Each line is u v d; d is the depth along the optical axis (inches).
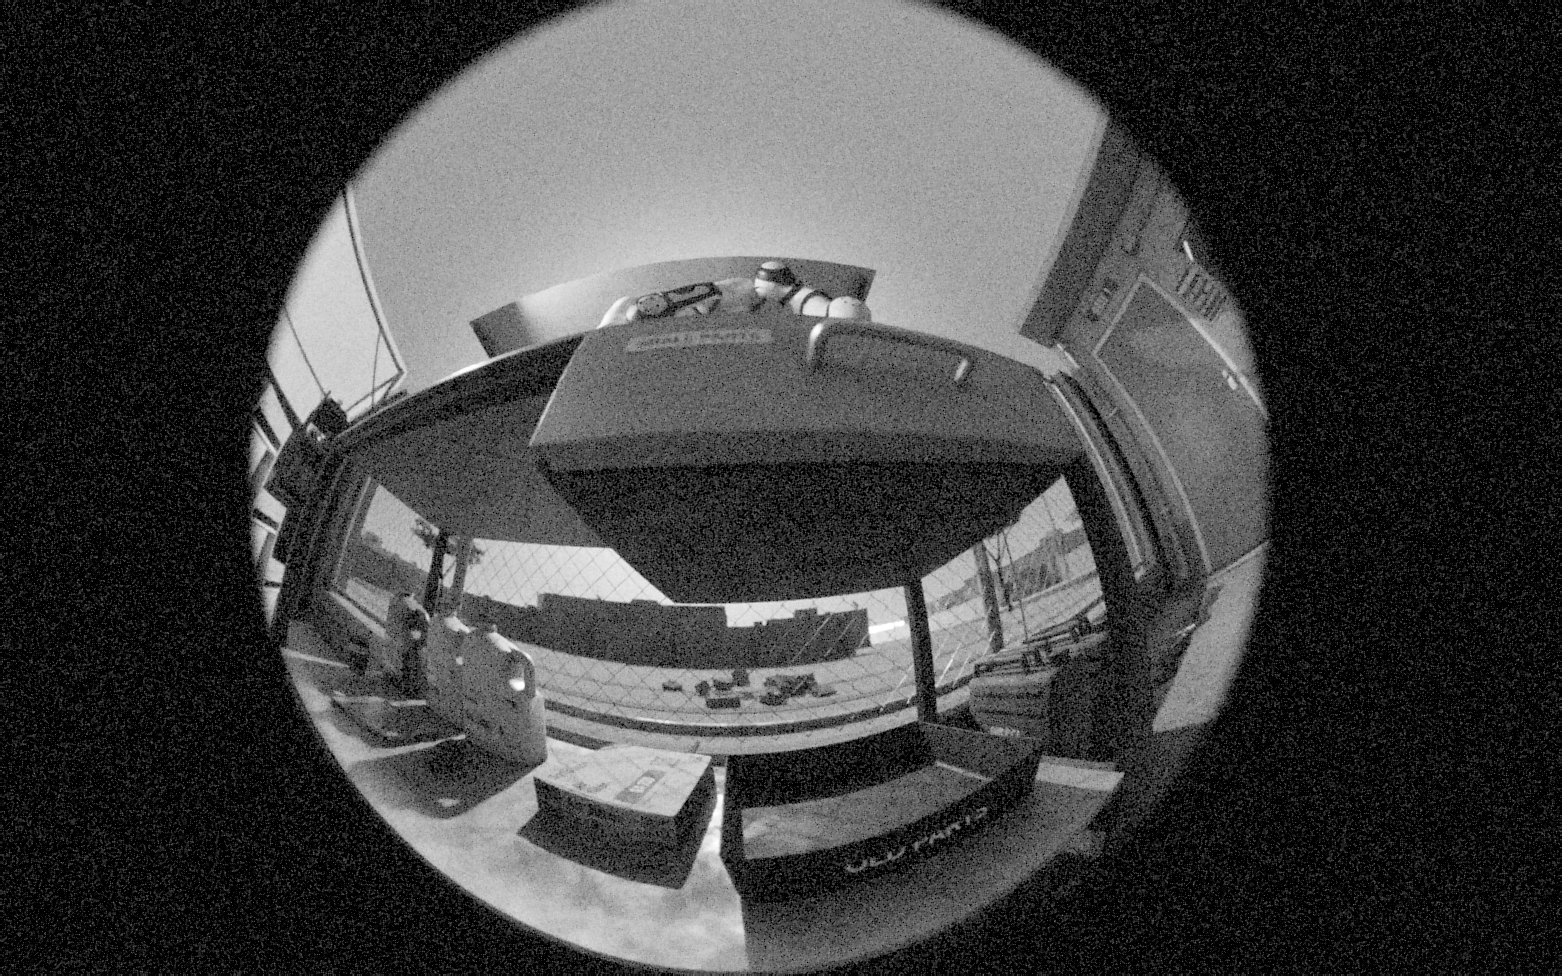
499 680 12.67
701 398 7.51
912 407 7.84
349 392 38.88
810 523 11.35
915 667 23.38
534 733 12.23
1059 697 10.56
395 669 9.21
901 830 4.58
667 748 21.91
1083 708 9.13
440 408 8.71
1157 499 30.00
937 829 4.39
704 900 2.97
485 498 19.20
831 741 23.25
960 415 7.92
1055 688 11.20
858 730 25.36
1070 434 8.49
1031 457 8.41
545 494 19.40
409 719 5.87
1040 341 69.05
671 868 4.63
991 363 10.13
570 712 22.34
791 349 8.80
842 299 21.88
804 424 7.20
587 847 4.56
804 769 14.75
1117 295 31.23
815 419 7.30
